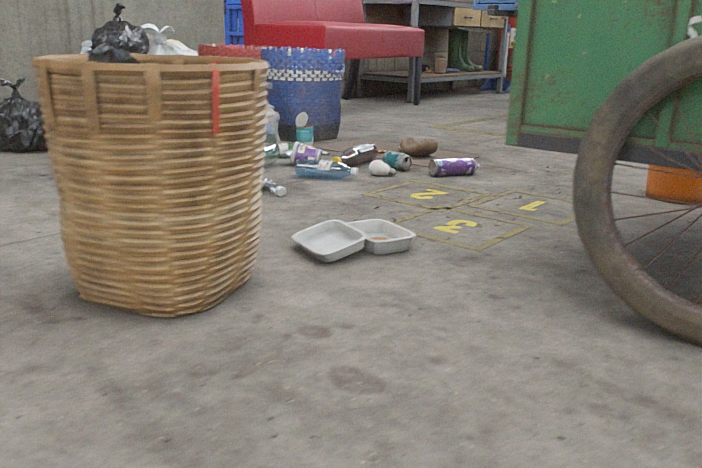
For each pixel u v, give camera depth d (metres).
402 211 1.993
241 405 0.942
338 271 1.479
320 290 1.368
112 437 0.860
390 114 4.371
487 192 2.265
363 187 2.288
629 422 0.926
